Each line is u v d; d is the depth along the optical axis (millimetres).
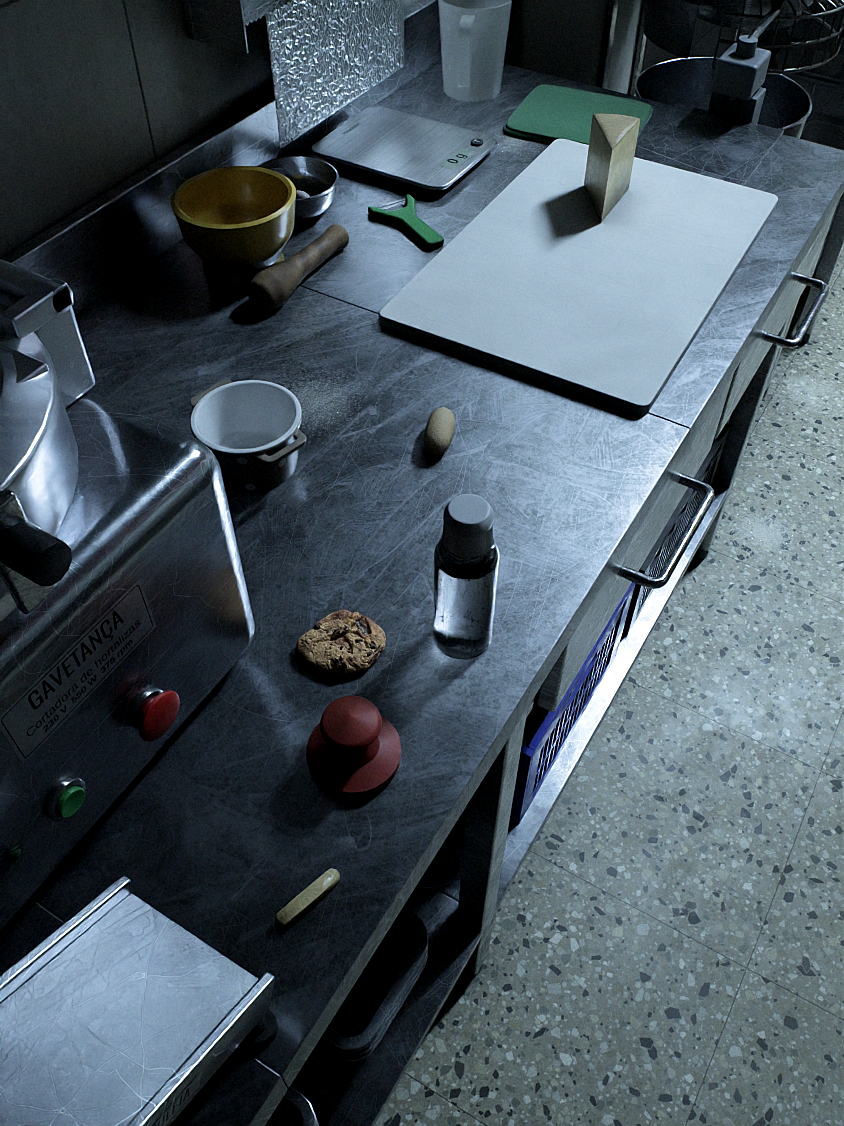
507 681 778
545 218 1216
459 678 780
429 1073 1381
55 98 987
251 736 745
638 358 1030
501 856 1164
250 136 1239
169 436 623
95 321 1095
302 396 1008
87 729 611
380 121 1383
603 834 1623
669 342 1048
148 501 589
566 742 1484
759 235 1220
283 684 776
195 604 666
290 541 876
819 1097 1357
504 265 1145
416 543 875
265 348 1062
